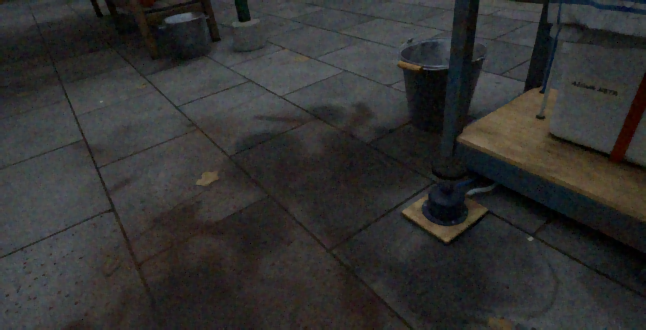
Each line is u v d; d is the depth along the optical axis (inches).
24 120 70.93
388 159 47.83
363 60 78.14
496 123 41.44
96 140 60.95
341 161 48.58
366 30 95.55
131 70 89.08
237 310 31.91
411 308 30.33
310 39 94.37
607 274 31.01
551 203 34.27
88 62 98.36
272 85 72.26
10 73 97.52
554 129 37.05
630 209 29.02
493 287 31.15
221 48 96.09
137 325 31.74
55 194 49.37
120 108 70.81
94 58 100.90
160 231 41.26
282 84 72.13
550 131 37.78
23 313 34.06
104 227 42.80
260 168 49.24
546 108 42.93
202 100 69.94
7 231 44.05
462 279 32.06
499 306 29.70
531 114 42.21
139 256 38.46
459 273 32.64
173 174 50.35
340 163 48.24
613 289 29.82
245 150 53.39
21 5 199.70
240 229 40.10
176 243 39.38
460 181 42.80
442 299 30.75
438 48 53.72
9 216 46.43
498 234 35.77
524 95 46.07
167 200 45.76
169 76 82.75
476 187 41.66
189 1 95.07
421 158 47.24
